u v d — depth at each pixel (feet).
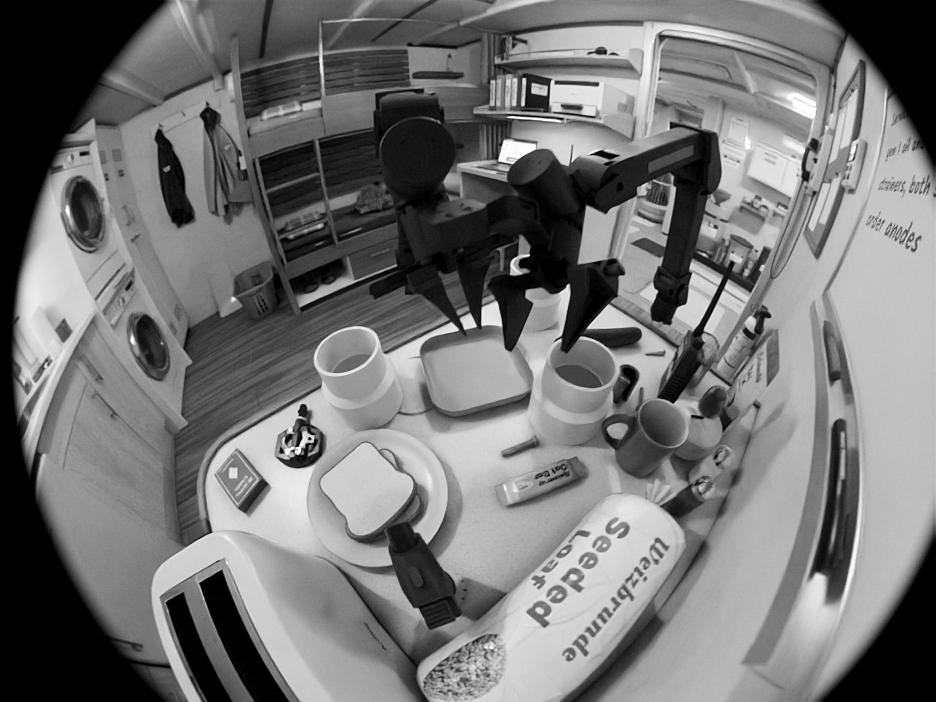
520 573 0.953
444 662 0.492
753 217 7.573
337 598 0.640
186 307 5.385
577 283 0.878
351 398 1.257
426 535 1.009
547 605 0.591
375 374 1.275
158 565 1.284
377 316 5.980
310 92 4.587
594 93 3.590
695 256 8.971
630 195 1.079
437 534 1.062
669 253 1.706
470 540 1.051
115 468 1.405
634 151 1.001
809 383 0.883
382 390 1.326
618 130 4.098
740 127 6.067
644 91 3.685
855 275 0.625
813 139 1.518
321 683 0.265
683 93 7.386
